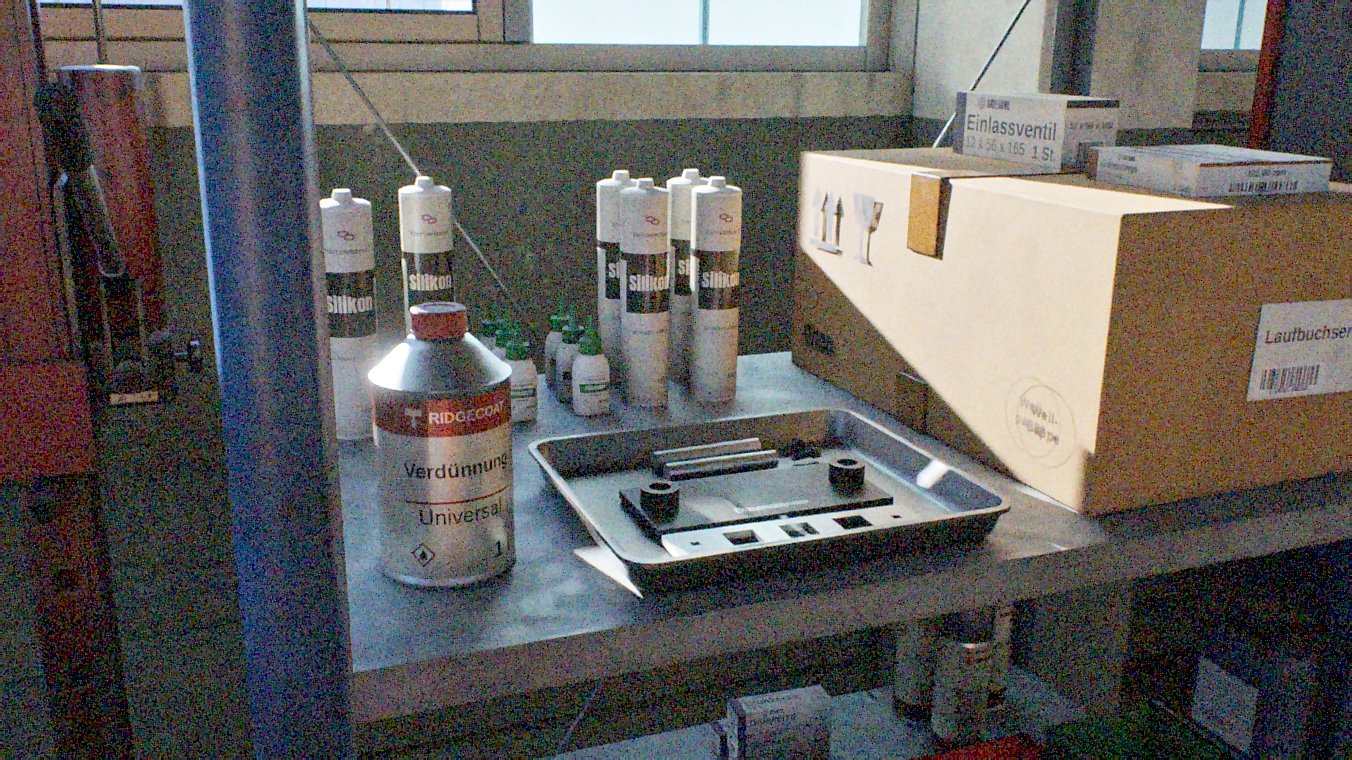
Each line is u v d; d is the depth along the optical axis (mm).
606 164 1940
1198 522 956
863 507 961
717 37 2058
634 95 1927
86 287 1361
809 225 1329
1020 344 1016
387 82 1784
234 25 259
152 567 1842
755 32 2081
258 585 295
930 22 2036
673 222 1276
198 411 1807
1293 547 993
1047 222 971
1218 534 956
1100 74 1823
